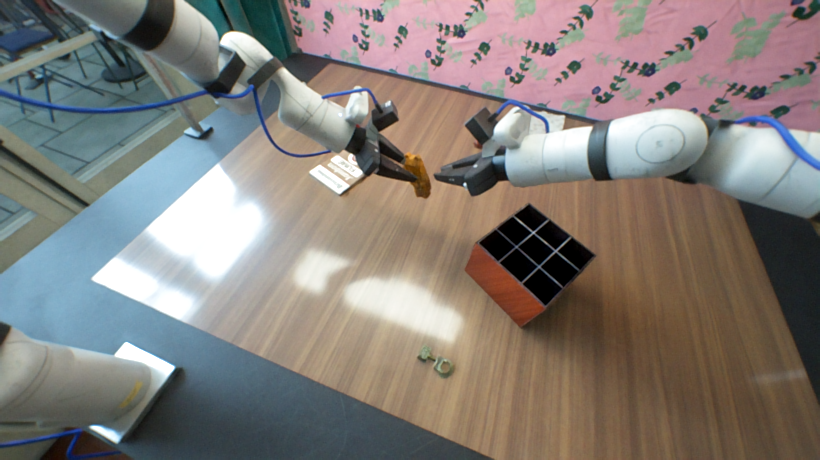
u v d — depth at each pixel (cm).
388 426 47.8
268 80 40.9
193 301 58.1
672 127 26.4
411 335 56.1
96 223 68.2
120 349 51.1
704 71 80.9
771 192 24.4
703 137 25.8
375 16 100.2
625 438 47.8
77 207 100.1
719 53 76.7
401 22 98.8
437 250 67.5
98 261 62.5
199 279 60.8
